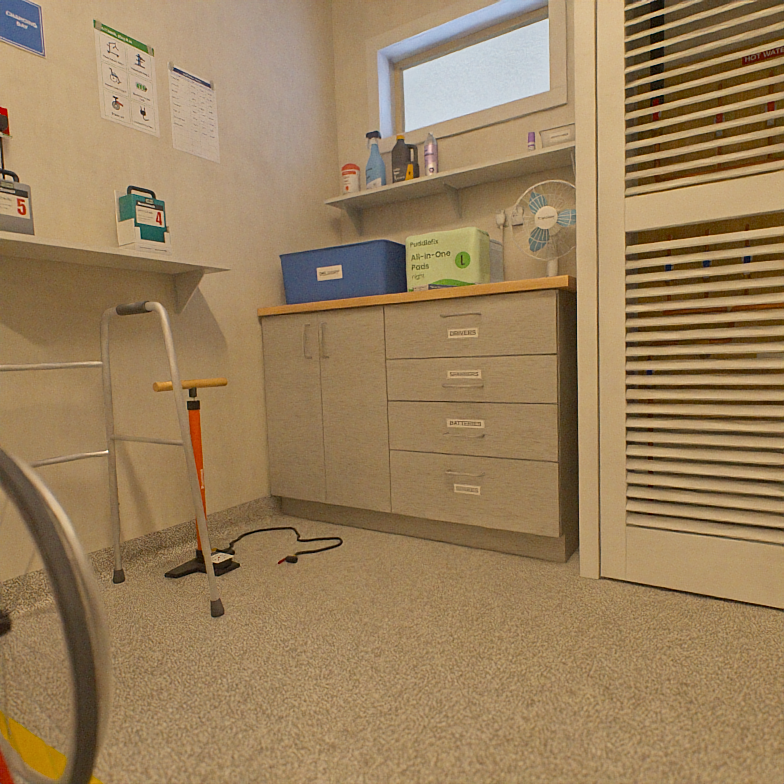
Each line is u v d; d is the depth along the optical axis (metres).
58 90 1.638
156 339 1.919
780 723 0.991
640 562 1.562
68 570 0.675
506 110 2.257
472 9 2.297
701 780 0.869
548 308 1.656
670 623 1.359
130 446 1.843
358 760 0.939
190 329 2.036
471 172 2.204
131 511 1.849
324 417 2.169
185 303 1.958
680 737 0.965
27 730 1.047
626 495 1.567
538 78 2.348
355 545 1.998
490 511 1.818
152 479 1.913
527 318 1.694
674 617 1.388
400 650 1.281
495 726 1.011
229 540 2.105
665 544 1.522
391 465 2.016
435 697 1.102
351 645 1.311
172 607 1.550
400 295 1.909
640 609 1.436
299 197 2.520
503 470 1.781
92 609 0.713
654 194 1.461
